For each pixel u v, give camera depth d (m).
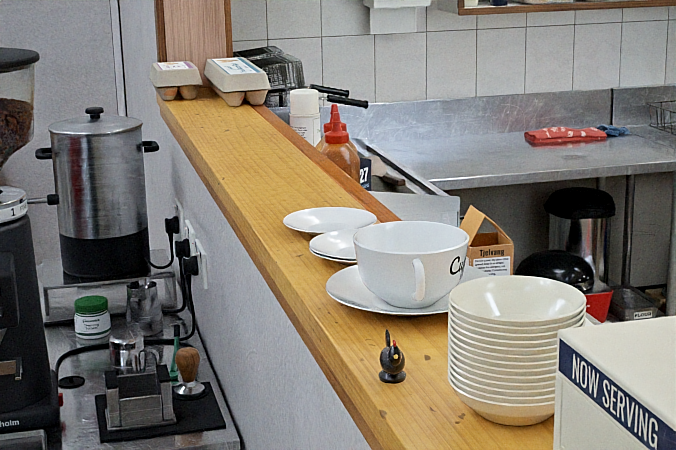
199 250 2.320
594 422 0.672
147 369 2.278
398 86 4.516
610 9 4.658
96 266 2.614
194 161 2.193
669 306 4.297
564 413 0.712
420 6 4.453
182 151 2.547
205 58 2.710
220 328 2.175
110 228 2.596
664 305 4.862
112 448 1.947
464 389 0.921
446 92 4.573
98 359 2.334
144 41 3.259
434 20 4.482
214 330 2.268
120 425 2.001
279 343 1.572
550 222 4.633
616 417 0.642
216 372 2.297
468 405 0.928
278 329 1.570
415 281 1.120
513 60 4.610
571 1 4.345
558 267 4.223
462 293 0.961
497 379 0.898
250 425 1.906
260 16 4.305
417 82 4.532
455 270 1.171
